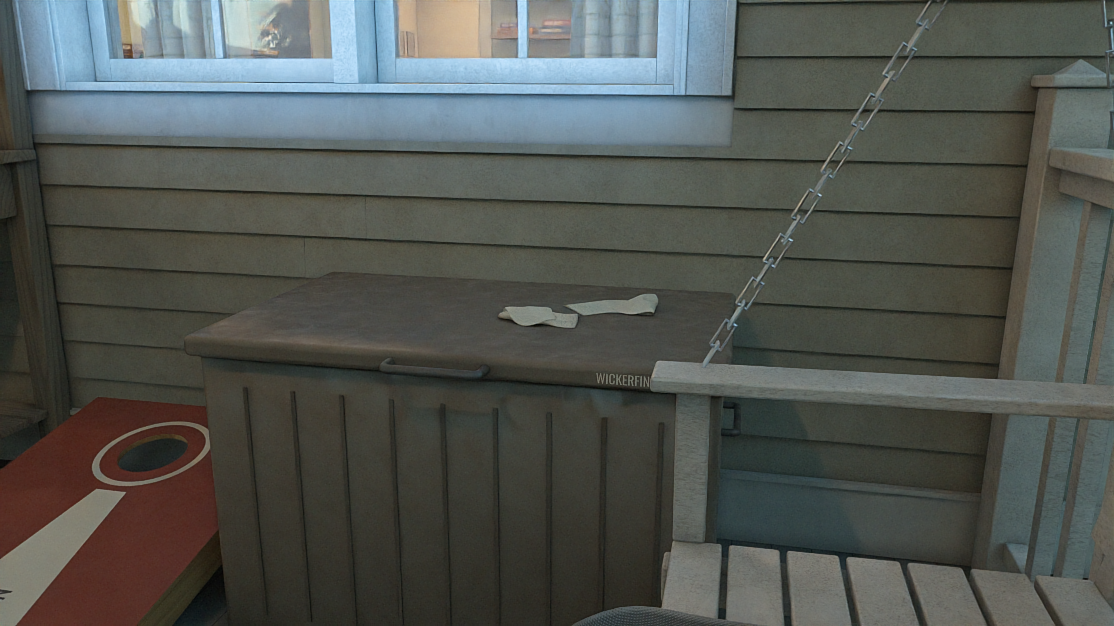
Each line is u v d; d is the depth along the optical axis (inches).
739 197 71.18
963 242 68.45
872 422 73.56
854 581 38.98
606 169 73.09
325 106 77.26
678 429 41.04
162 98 80.45
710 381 39.49
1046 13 63.44
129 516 68.52
